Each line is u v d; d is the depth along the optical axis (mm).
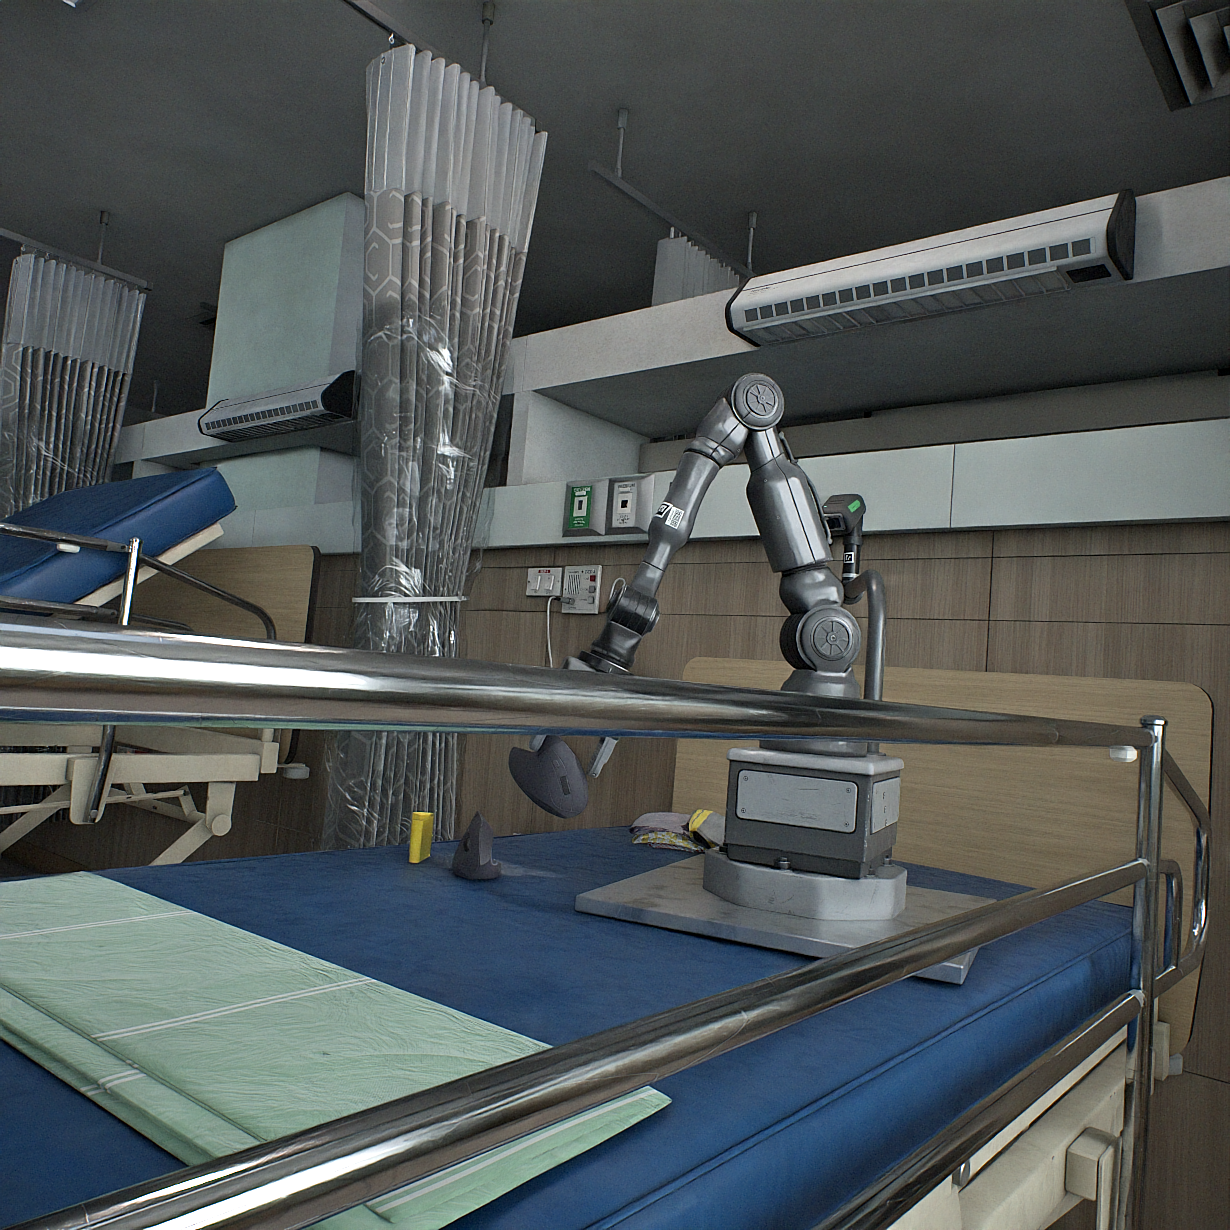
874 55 2633
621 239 3831
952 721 645
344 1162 290
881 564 2003
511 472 2661
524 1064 360
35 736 2857
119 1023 643
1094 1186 1081
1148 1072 1104
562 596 2546
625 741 2365
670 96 2888
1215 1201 1536
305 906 1046
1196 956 1334
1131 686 1580
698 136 3082
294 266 3796
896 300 1883
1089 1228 1640
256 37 2772
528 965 890
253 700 265
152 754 2281
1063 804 1623
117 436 3951
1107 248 1642
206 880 1140
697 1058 427
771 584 2160
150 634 249
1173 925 1245
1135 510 1681
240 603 2355
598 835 1706
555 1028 730
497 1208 483
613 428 2918
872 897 1116
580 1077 369
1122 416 2159
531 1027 727
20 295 5002
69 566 2117
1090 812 1596
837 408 2591
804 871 1129
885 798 1169
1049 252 1697
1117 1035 1278
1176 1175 1572
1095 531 1755
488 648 2698
